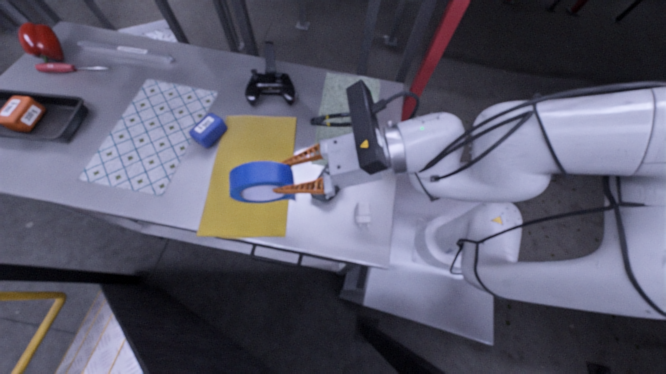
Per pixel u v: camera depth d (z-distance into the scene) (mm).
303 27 2242
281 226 547
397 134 321
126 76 706
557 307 1362
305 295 1310
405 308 589
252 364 445
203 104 679
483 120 271
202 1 2322
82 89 677
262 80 666
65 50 735
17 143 596
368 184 607
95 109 652
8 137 592
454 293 610
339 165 339
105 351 662
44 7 1085
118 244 1361
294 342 1218
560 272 258
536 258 1472
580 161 223
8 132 569
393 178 618
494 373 1214
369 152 261
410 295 601
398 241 656
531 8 2613
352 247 539
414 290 607
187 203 559
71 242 1351
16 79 678
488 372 1214
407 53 1166
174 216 544
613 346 1297
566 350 1276
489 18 2489
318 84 739
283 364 1178
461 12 902
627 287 212
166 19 1149
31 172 567
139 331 504
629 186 243
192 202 560
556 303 282
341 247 538
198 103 680
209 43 2085
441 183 331
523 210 1601
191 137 632
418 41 1105
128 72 713
